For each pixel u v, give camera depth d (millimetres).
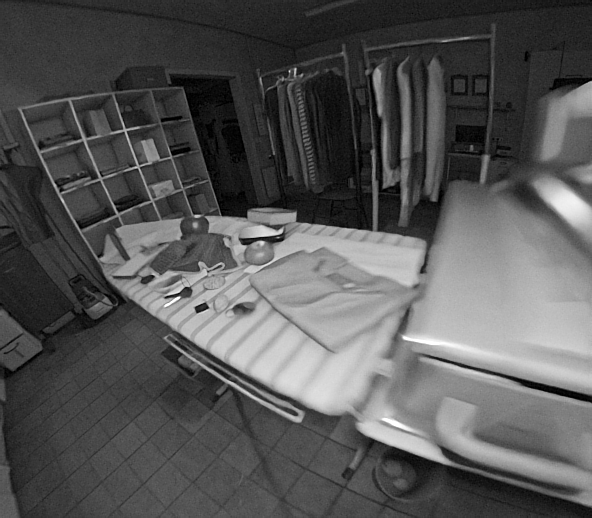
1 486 500
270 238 468
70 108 1080
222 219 662
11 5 630
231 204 4079
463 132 2595
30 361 1316
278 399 404
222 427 912
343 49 801
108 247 647
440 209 2711
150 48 1526
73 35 1010
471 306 104
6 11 630
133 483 665
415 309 285
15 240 1192
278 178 1506
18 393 1047
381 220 2602
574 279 97
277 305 289
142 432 888
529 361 71
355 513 546
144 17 1318
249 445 830
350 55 2718
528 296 96
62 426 877
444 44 2009
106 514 534
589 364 59
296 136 1029
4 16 639
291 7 1671
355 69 2848
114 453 780
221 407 1006
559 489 91
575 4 967
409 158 867
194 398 1055
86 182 1397
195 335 287
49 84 1074
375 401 193
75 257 1715
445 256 145
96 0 926
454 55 2048
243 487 671
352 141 1199
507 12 1370
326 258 383
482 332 89
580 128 117
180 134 2039
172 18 1497
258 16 1798
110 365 1273
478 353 82
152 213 1961
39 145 1113
